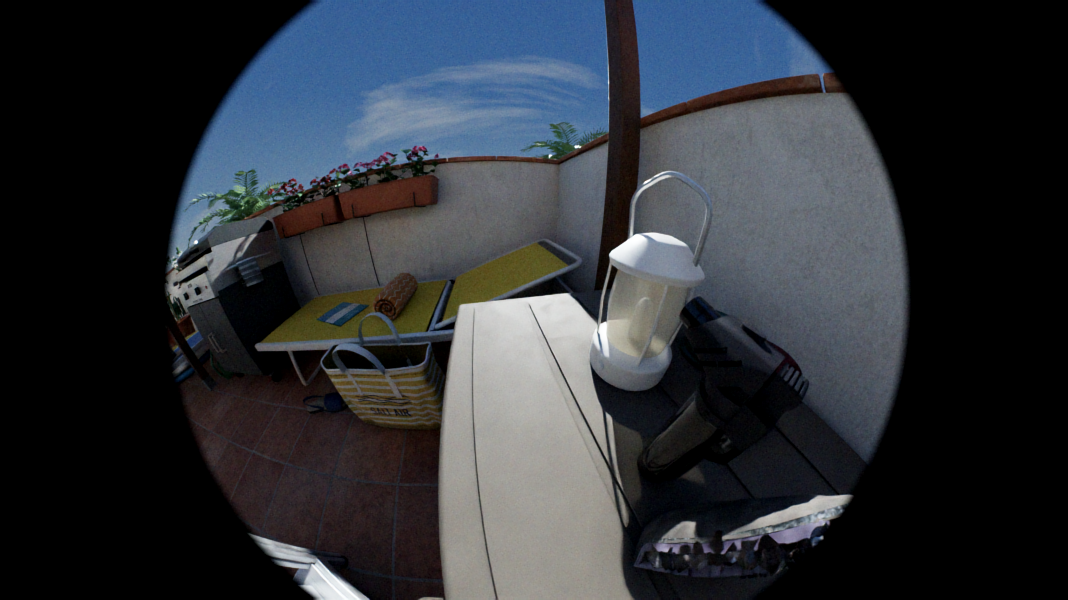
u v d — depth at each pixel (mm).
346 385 427
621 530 81
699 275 149
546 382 232
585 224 895
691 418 85
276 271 581
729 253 292
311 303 800
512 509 102
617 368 211
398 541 216
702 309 95
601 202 736
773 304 208
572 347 295
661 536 55
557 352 284
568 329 339
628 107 349
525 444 158
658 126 372
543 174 1083
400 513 294
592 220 828
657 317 165
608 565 57
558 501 109
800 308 156
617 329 213
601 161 672
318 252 833
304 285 866
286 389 505
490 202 1083
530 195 1126
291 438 325
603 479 125
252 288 404
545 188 1128
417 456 483
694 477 105
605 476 128
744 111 155
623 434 163
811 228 121
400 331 652
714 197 296
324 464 321
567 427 176
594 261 864
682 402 187
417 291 997
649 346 194
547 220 1229
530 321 361
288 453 268
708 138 257
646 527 76
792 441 84
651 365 199
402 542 218
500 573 54
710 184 296
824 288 112
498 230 1176
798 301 159
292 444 308
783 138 114
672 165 378
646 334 187
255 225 386
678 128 318
